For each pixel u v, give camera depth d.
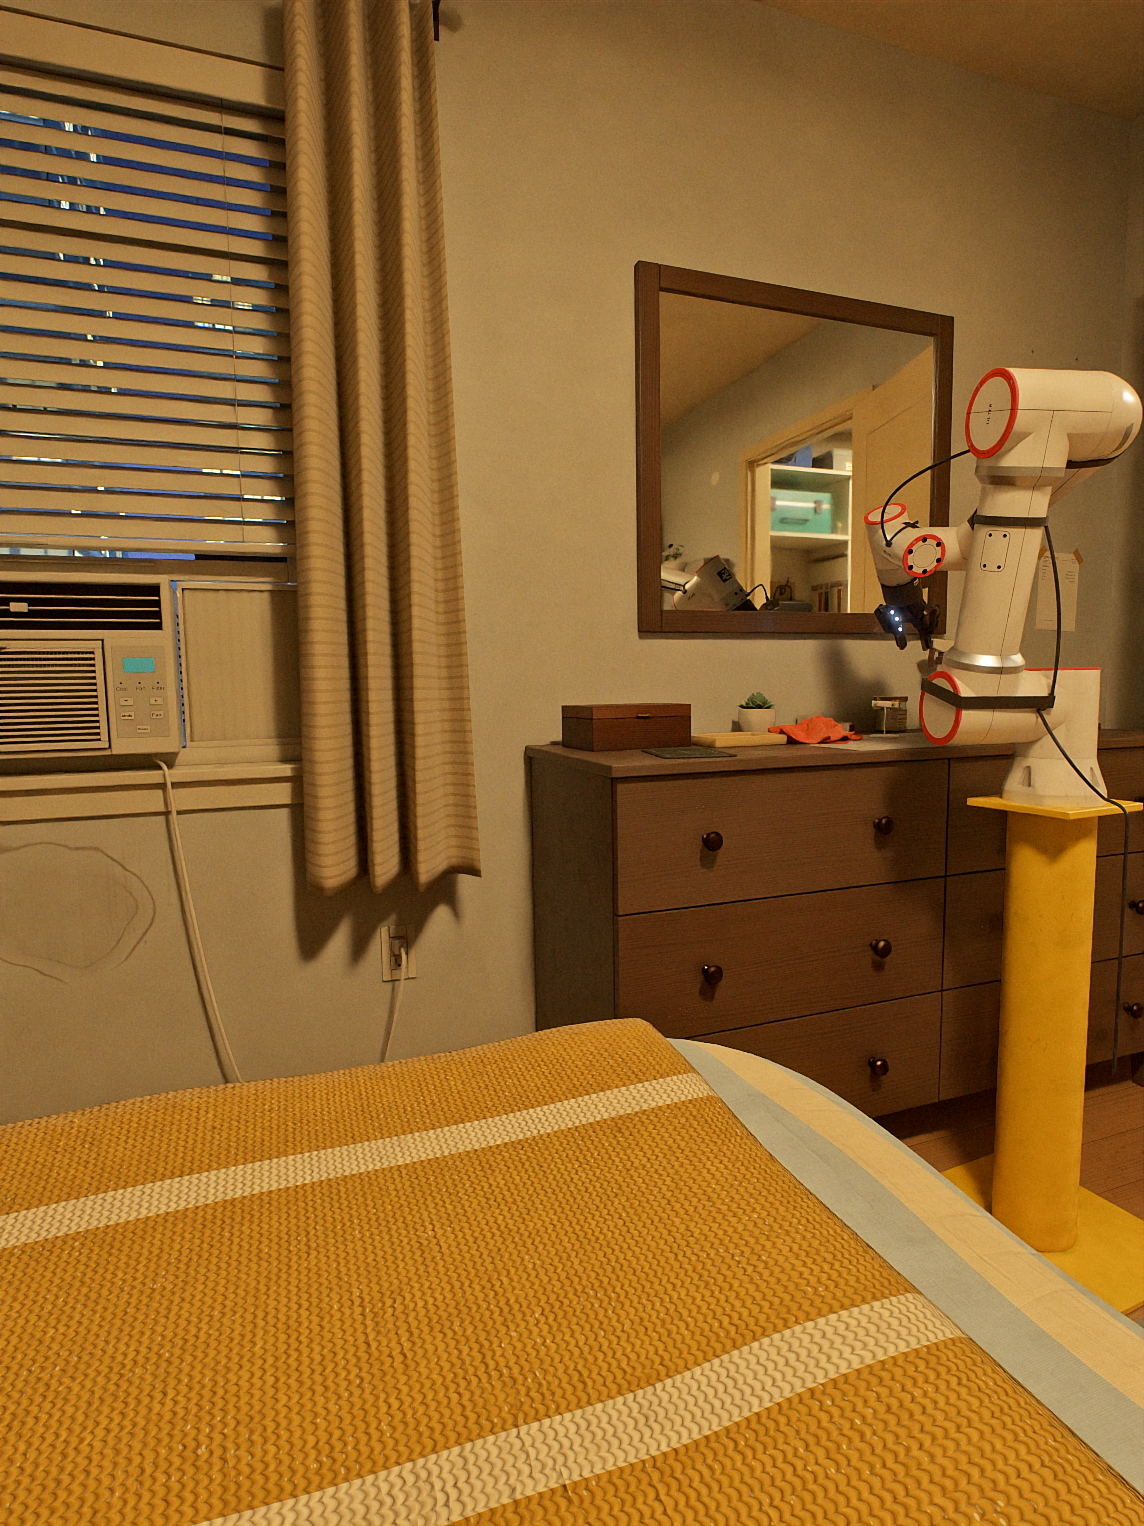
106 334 1.459
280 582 1.646
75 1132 0.529
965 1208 0.488
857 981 1.527
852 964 1.520
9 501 1.434
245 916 1.596
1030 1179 1.332
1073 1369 0.359
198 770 1.518
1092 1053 1.768
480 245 1.638
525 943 1.803
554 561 1.749
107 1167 0.497
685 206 1.781
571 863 1.542
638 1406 0.336
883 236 1.961
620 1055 0.627
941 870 1.574
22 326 1.414
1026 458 1.112
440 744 1.601
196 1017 1.581
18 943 1.466
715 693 1.912
